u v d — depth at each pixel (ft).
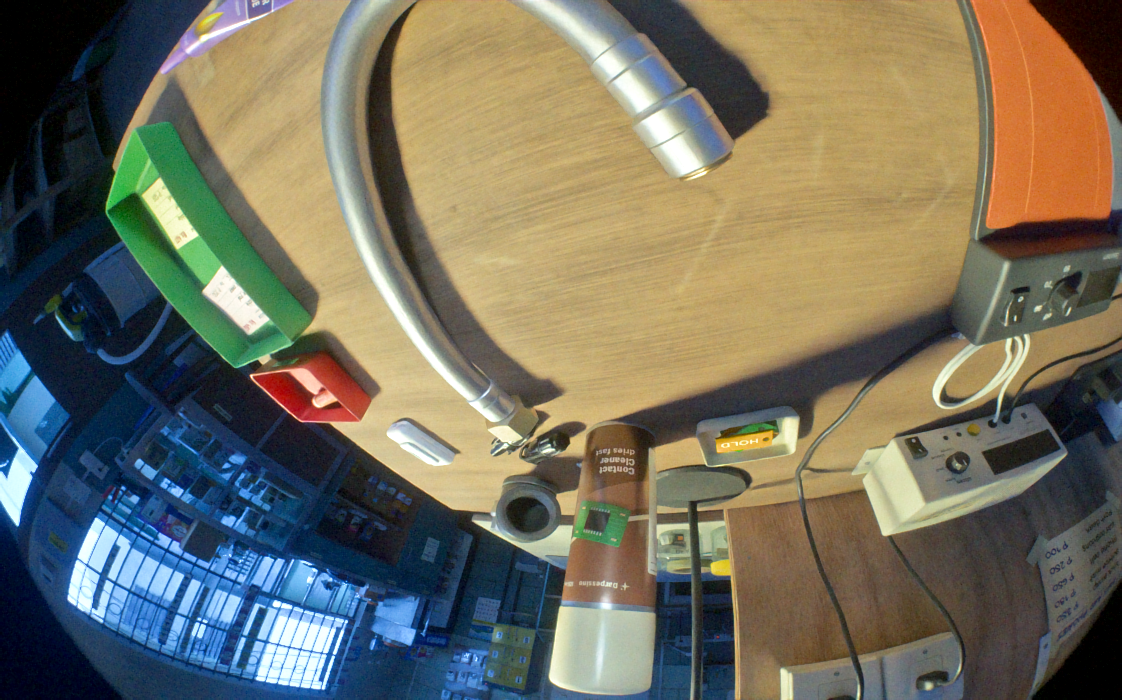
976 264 0.370
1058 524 0.479
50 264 1.742
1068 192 0.211
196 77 0.282
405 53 0.318
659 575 2.437
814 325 0.566
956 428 0.696
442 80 0.349
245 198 0.482
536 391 0.793
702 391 0.730
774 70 0.296
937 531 0.798
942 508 0.625
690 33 0.283
